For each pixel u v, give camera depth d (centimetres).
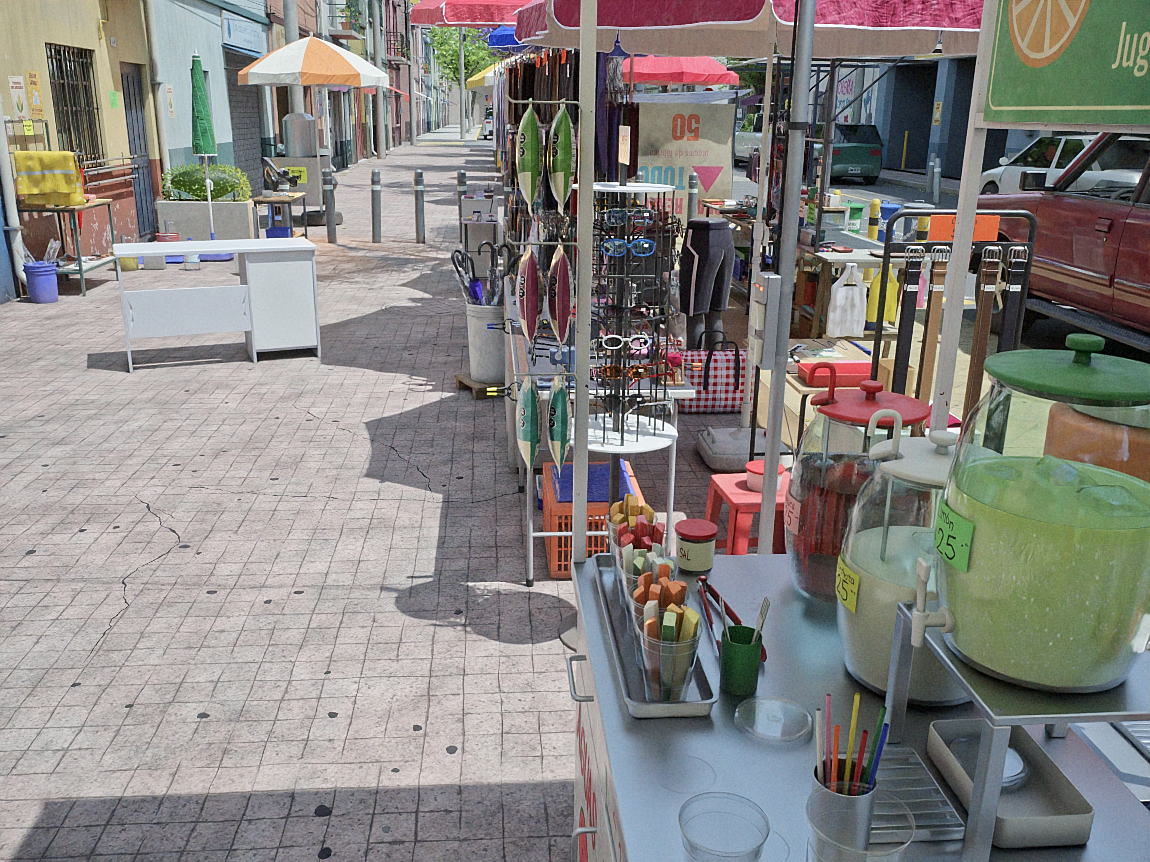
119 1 1148.0
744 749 136.1
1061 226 699.8
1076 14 141.2
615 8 368.7
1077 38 141.1
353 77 1366.9
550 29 478.8
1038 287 735.8
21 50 904.8
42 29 948.1
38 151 857.6
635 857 116.1
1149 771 187.9
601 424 318.0
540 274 167.7
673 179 1425.3
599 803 158.1
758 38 544.6
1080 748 137.4
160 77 1255.7
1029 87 153.7
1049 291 721.9
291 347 686.4
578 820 198.1
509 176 734.6
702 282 591.2
